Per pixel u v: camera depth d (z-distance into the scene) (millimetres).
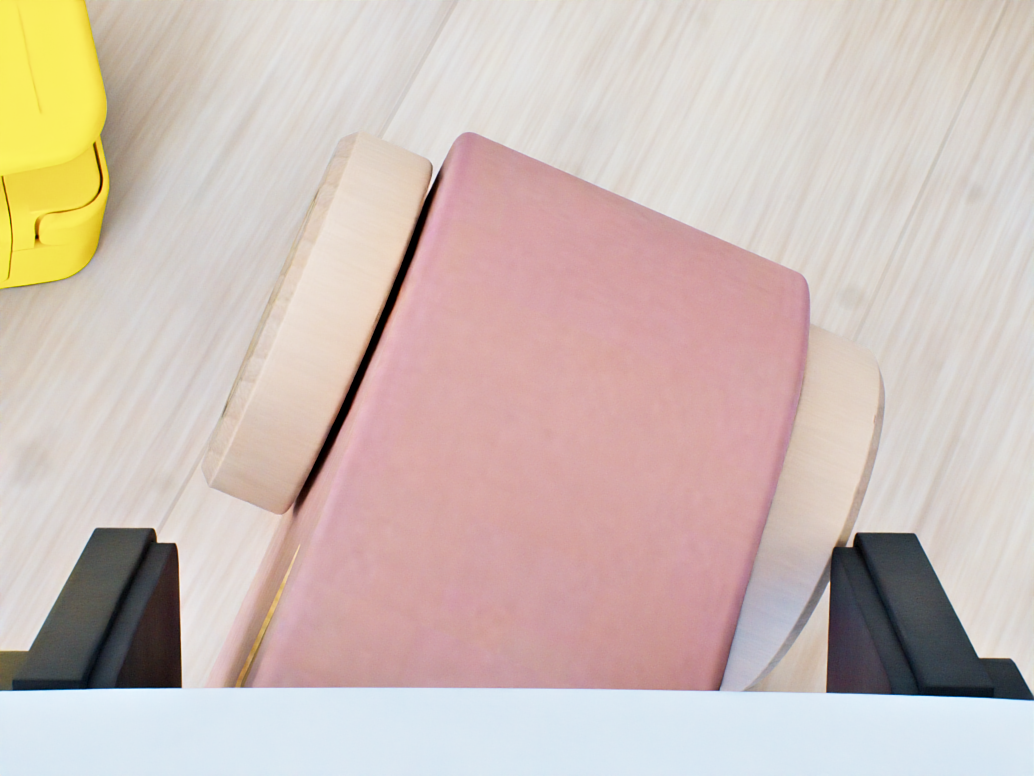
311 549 198
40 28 348
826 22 438
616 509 206
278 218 402
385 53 417
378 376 206
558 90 422
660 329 215
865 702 147
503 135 416
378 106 413
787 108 431
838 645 215
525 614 200
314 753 139
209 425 388
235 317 395
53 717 145
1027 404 422
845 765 138
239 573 381
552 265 215
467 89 418
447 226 214
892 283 424
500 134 416
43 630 193
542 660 199
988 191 434
